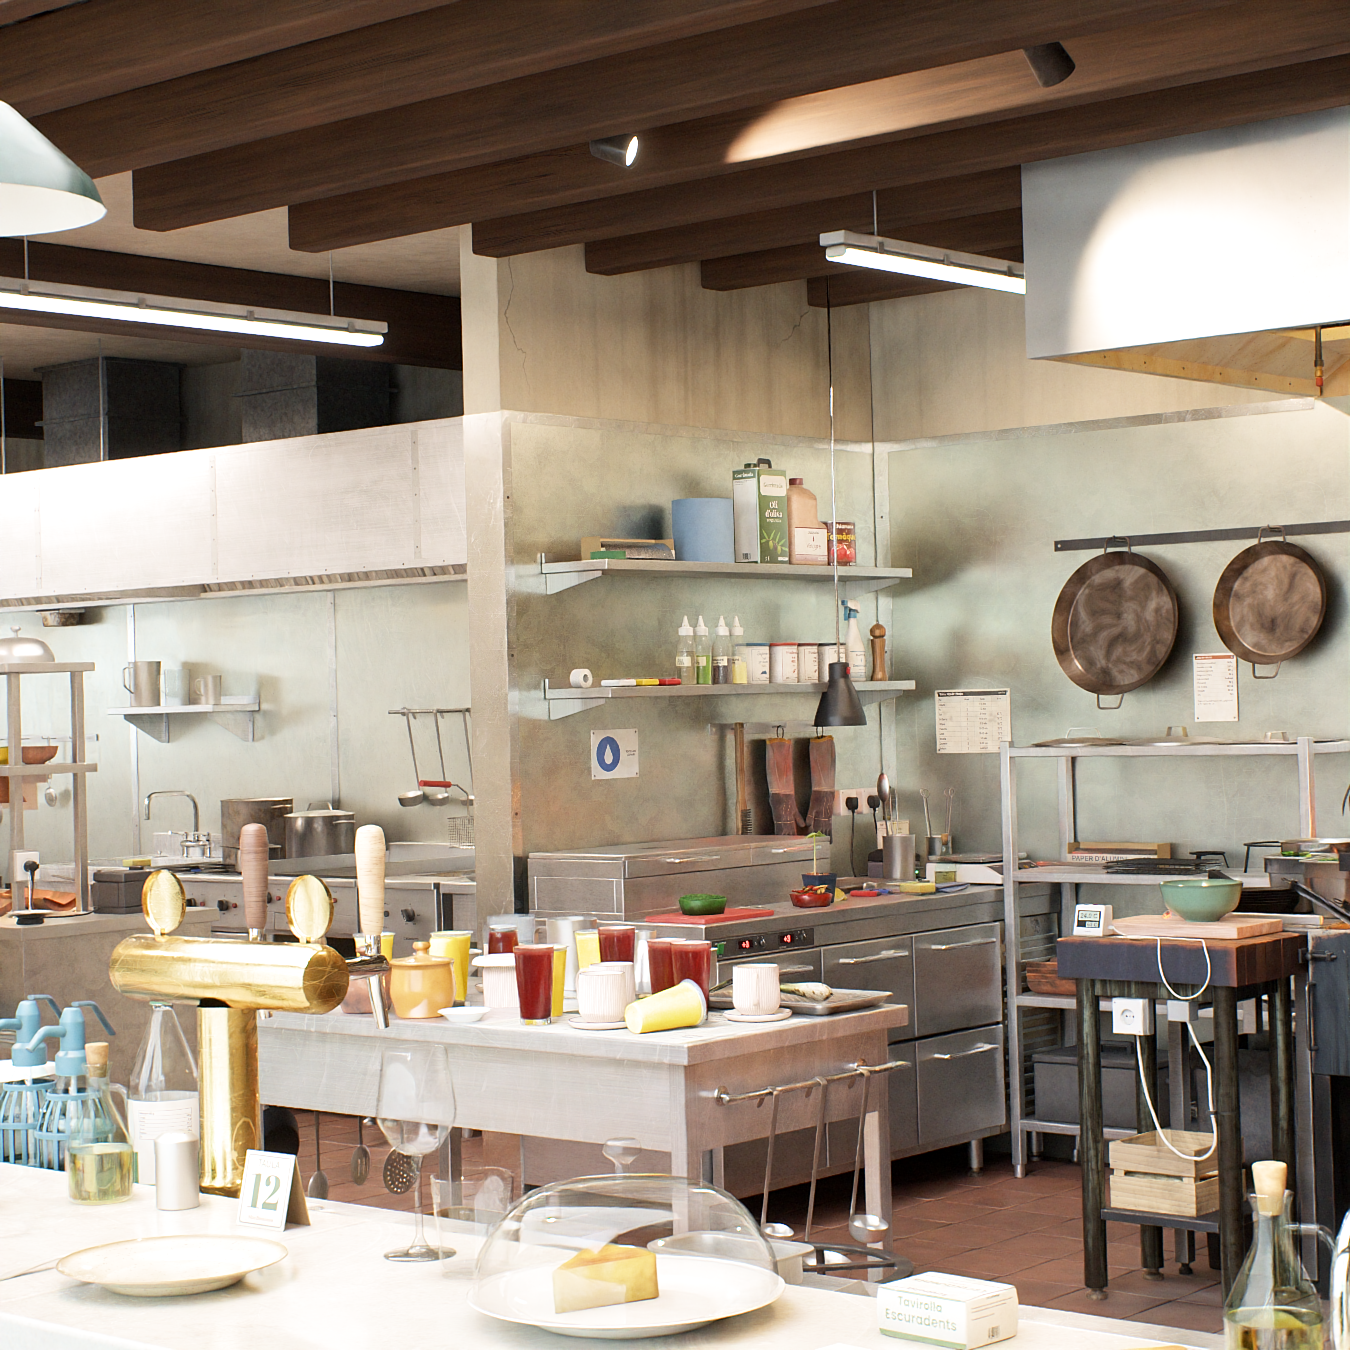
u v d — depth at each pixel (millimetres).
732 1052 5079
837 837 8955
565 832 7958
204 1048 2962
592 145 6407
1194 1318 6448
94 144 6342
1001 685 8834
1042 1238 7434
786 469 8808
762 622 8689
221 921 10231
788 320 8839
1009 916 8376
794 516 8497
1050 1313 2799
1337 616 8046
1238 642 8172
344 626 10923
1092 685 8483
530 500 7886
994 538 8848
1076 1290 6789
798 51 5650
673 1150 5036
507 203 6968
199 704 11518
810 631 8879
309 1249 2591
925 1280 2200
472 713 7882
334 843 10580
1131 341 6706
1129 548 8434
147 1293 2396
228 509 9924
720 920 7423
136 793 11812
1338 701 8046
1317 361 7259
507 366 7831
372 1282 2435
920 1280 2200
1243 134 6498
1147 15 5154
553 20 5366
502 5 5459
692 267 8478
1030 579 8758
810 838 8181
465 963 5875
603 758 8089
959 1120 8176
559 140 6151
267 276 9058
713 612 8503
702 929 7325
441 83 5602
